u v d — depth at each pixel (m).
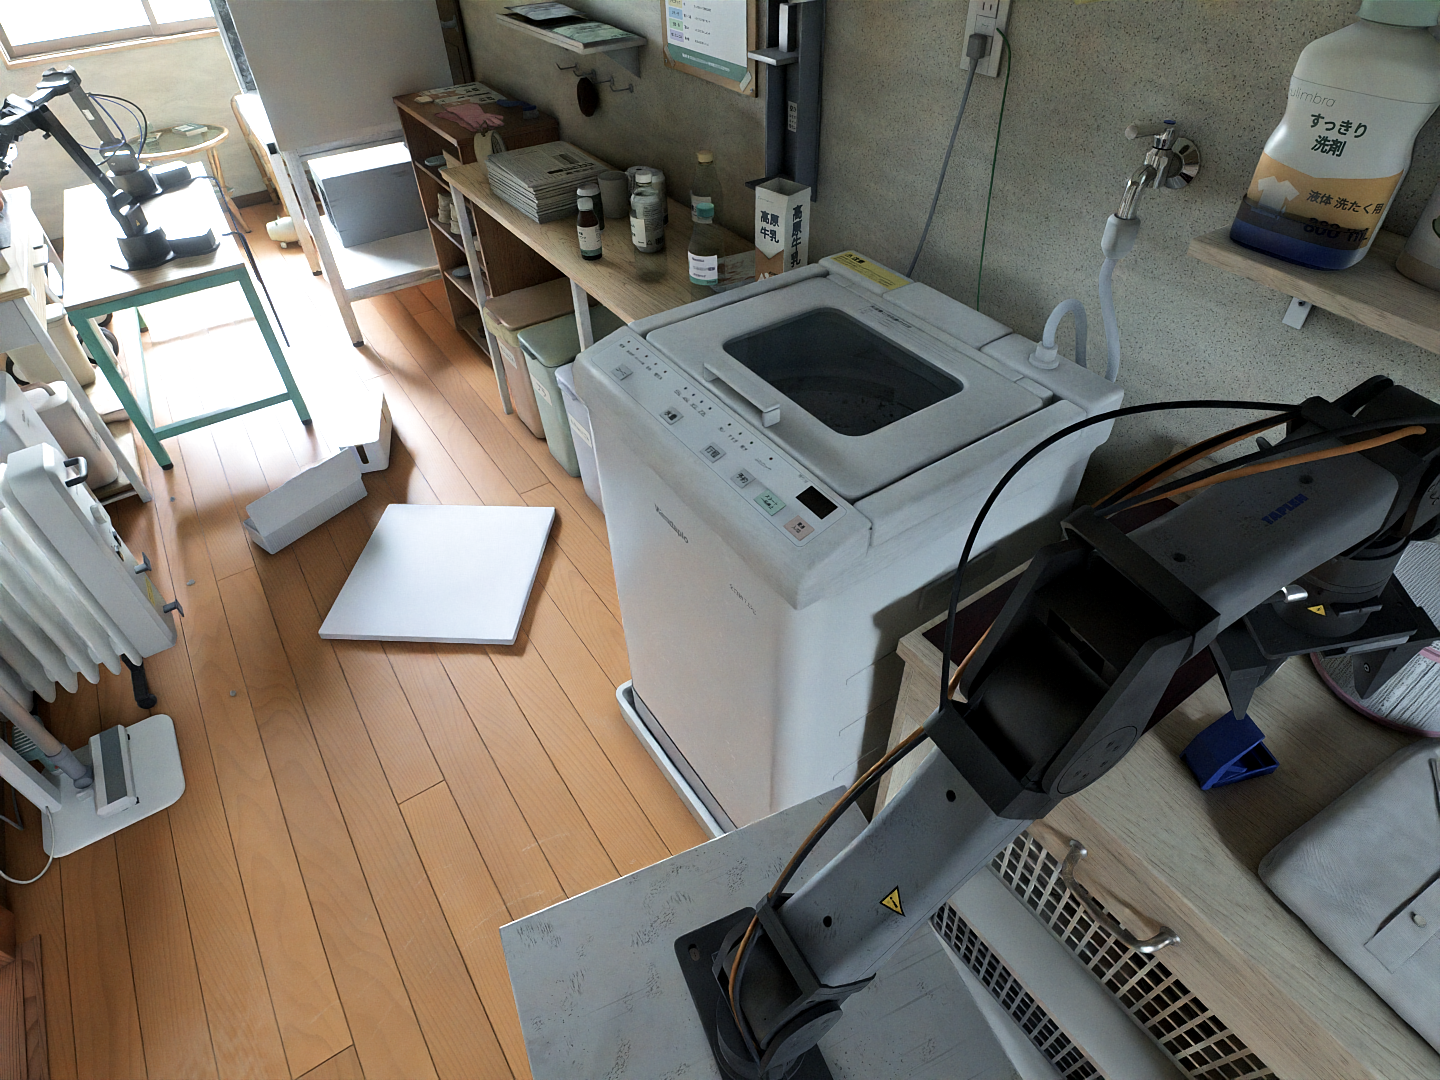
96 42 3.572
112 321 3.289
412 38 2.571
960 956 1.372
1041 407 1.031
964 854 0.450
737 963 0.520
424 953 1.437
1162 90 0.938
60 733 1.789
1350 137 0.678
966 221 1.263
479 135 2.038
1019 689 0.432
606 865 1.556
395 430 2.655
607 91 2.037
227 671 1.918
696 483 0.982
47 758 1.661
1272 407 0.439
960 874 0.460
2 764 1.501
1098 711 0.388
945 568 1.033
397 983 1.399
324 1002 1.375
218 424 2.703
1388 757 0.804
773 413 0.989
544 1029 0.617
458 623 1.997
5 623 1.584
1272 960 0.664
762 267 1.516
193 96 3.837
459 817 1.634
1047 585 0.423
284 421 2.708
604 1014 0.625
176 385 2.897
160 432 2.442
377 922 1.478
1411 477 0.404
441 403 2.770
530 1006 0.629
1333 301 0.706
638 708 1.713
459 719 1.811
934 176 1.280
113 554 1.644
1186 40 0.894
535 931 0.673
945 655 0.460
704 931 0.662
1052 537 1.183
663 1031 0.615
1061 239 1.135
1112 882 0.799
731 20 1.517
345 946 1.446
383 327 3.188
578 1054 0.604
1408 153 0.677
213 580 2.149
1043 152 1.103
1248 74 0.856
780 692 1.030
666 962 0.653
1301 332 0.919
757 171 1.657
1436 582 0.805
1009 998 1.331
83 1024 1.344
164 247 2.331
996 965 1.258
